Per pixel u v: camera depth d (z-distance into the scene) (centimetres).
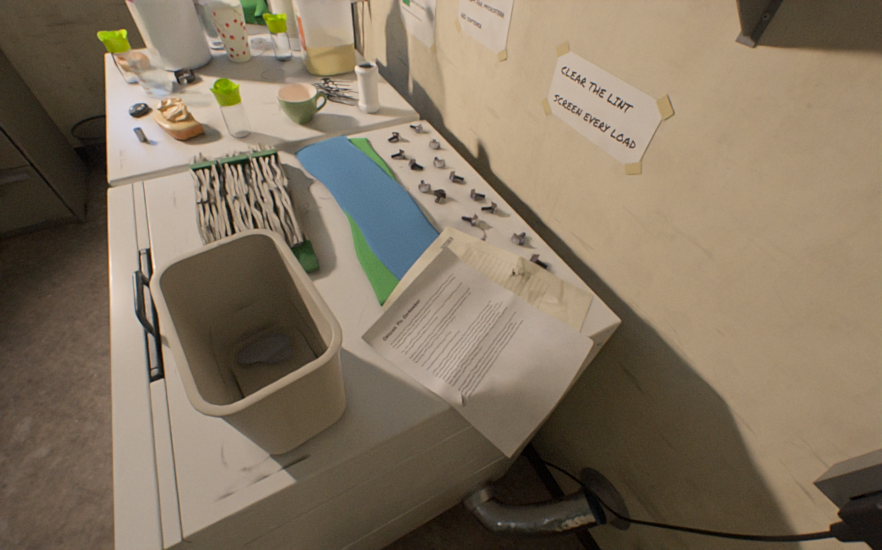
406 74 127.1
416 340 56.7
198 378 35.4
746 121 48.5
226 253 45.0
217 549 47.5
